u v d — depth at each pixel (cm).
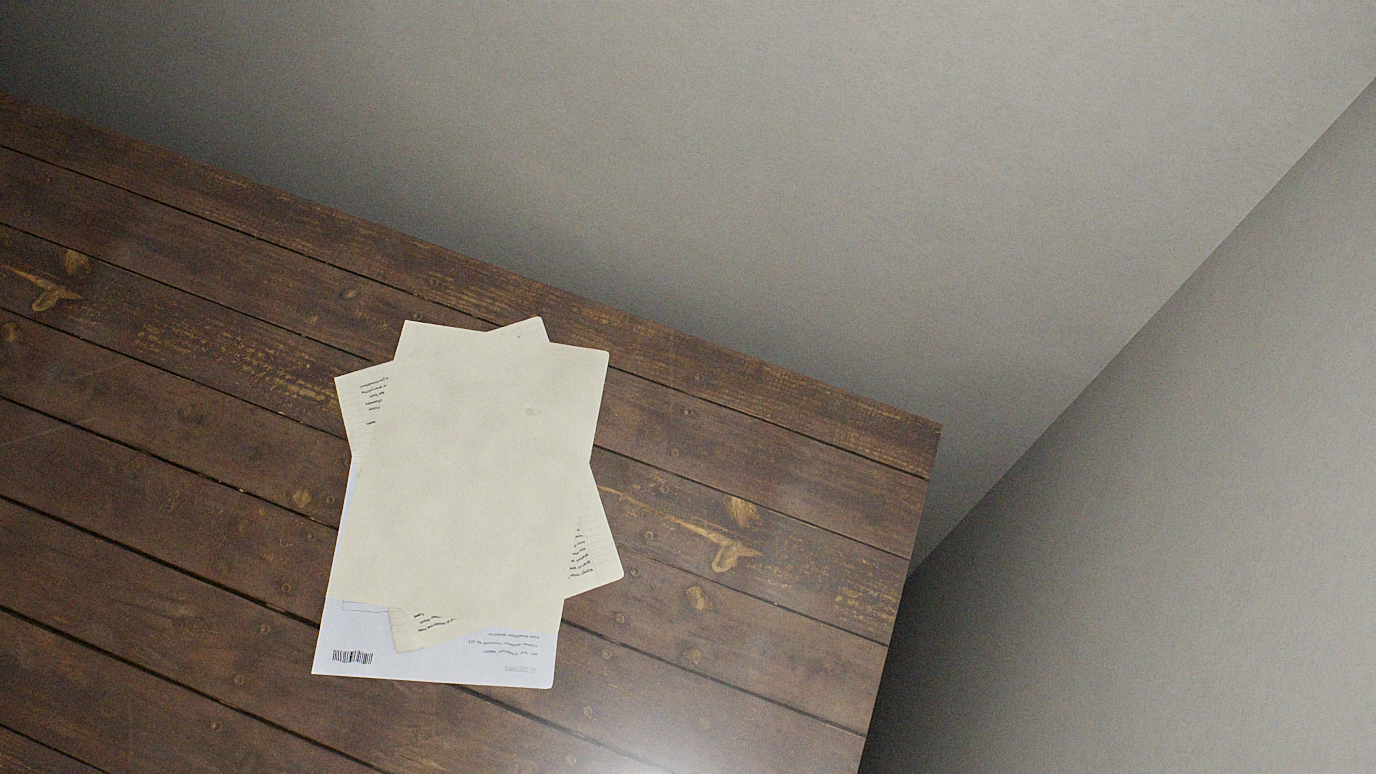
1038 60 61.1
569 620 88.3
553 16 74.8
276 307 99.5
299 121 103.4
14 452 92.1
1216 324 63.7
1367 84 53.9
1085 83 61.2
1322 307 50.4
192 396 95.2
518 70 82.0
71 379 95.3
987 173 71.1
